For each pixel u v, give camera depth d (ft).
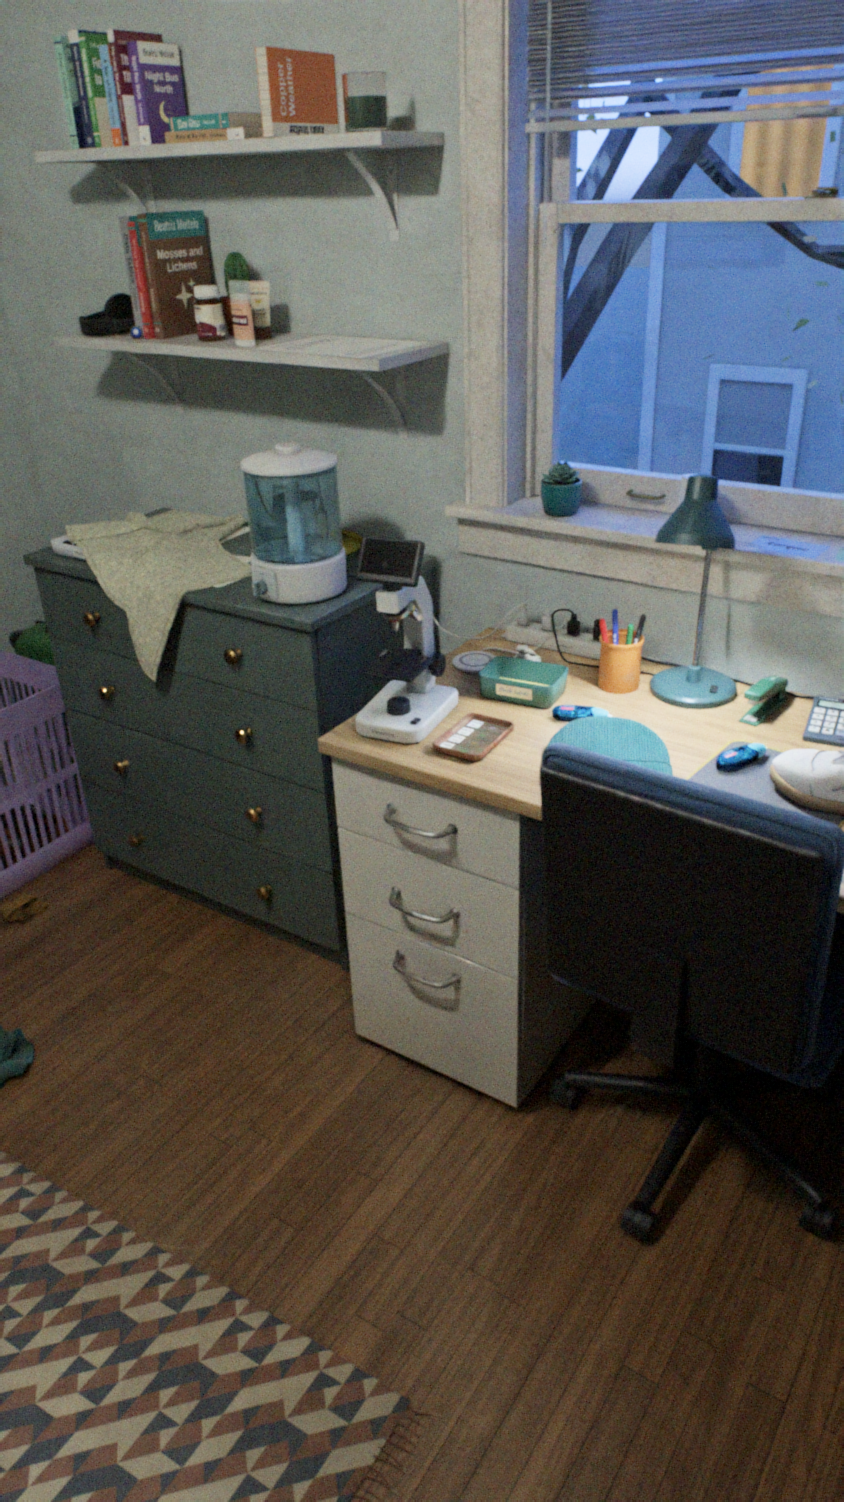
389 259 6.838
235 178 7.225
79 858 9.414
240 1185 6.297
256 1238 5.979
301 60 6.217
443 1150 6.478
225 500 8.559
